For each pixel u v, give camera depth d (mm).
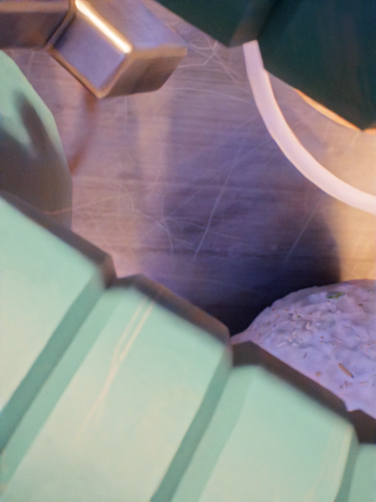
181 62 322
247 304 383
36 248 51
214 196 353
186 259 365
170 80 325
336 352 325
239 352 57
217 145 341
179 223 356
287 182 356
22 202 57
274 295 383
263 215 361
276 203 360
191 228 358
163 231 356
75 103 322
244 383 52
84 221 347
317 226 369
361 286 352
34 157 72
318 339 331
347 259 380
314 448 50
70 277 51
